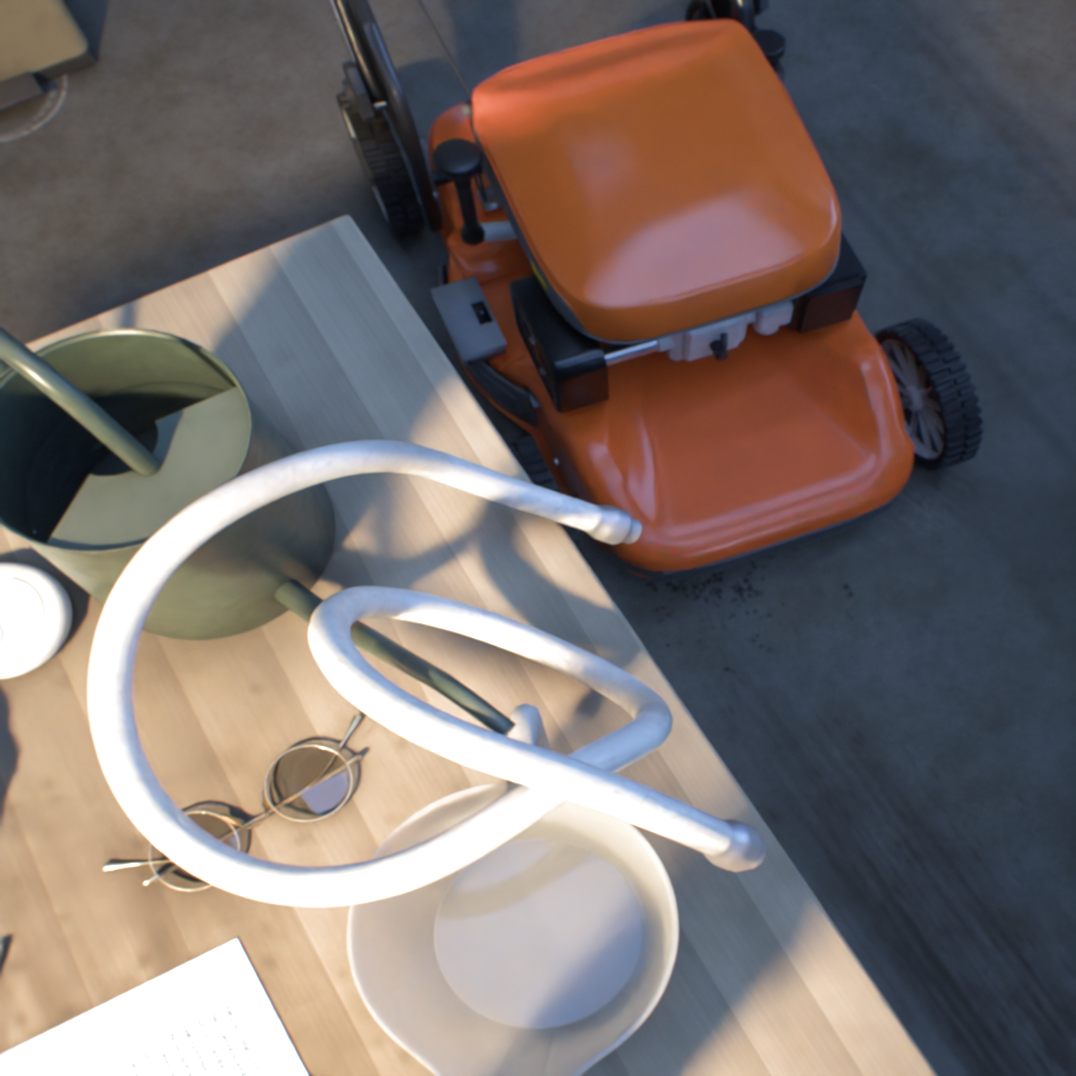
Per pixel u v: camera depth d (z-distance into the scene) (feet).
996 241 5.820
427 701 2.065
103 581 1.823
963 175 5.950
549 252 4.278
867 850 4.852
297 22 6.301
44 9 5.787
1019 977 4.685
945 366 4.837
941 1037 4.614
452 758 1.493
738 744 5.001
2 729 2.053
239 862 1.542
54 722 2.056
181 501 1.727
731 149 4.313
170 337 1.812
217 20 6.309
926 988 4.671
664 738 1.707
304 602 2.010
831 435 4.924
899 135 6.034
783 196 4.316
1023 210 5.879
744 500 4.843
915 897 4.789
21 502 1.902
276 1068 1.866
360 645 1.759
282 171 5.984
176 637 2.091
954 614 5.185
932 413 5.087
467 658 2.090
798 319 4.755
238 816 2.001
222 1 6.352
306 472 1.731
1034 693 5.066
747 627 5.171
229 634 2.092
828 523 4.911
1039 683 5.080
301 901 1.512
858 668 5.107
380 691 1.528
